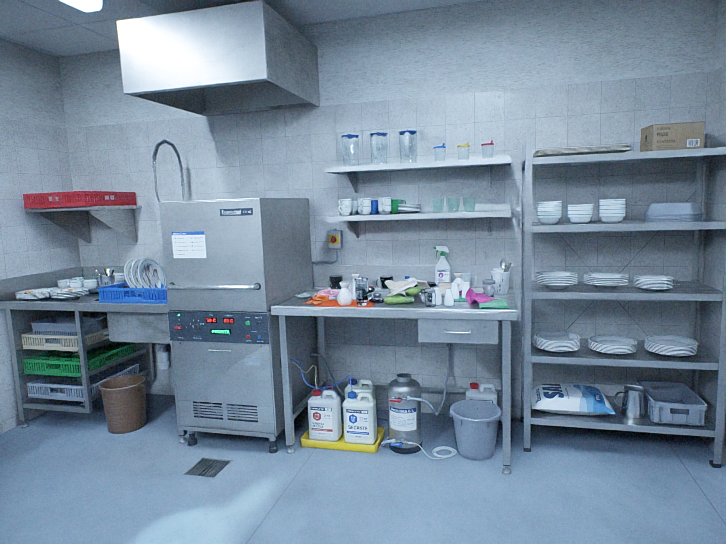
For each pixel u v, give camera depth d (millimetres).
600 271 3085
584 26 2931
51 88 3777
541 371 3253
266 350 2872
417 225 3327
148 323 3151
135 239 3862
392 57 3223
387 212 3159
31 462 2981
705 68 2810
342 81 3323
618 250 3045
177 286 2863
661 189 2944
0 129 3390
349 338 3553
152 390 4030
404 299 2823
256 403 2934
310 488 2601
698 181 2883
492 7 3039
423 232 3323
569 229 2688
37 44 3523
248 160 3564
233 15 2596
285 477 2716
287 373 2913
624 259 3043
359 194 3396
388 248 3396
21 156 3539
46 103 3735
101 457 3012
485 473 2685
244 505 2473
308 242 3449
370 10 3115
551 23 2971
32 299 3378
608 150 2621
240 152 3571
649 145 2638
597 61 2938
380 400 3556
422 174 3275
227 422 3000
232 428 2997
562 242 3118
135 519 2392
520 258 3192
